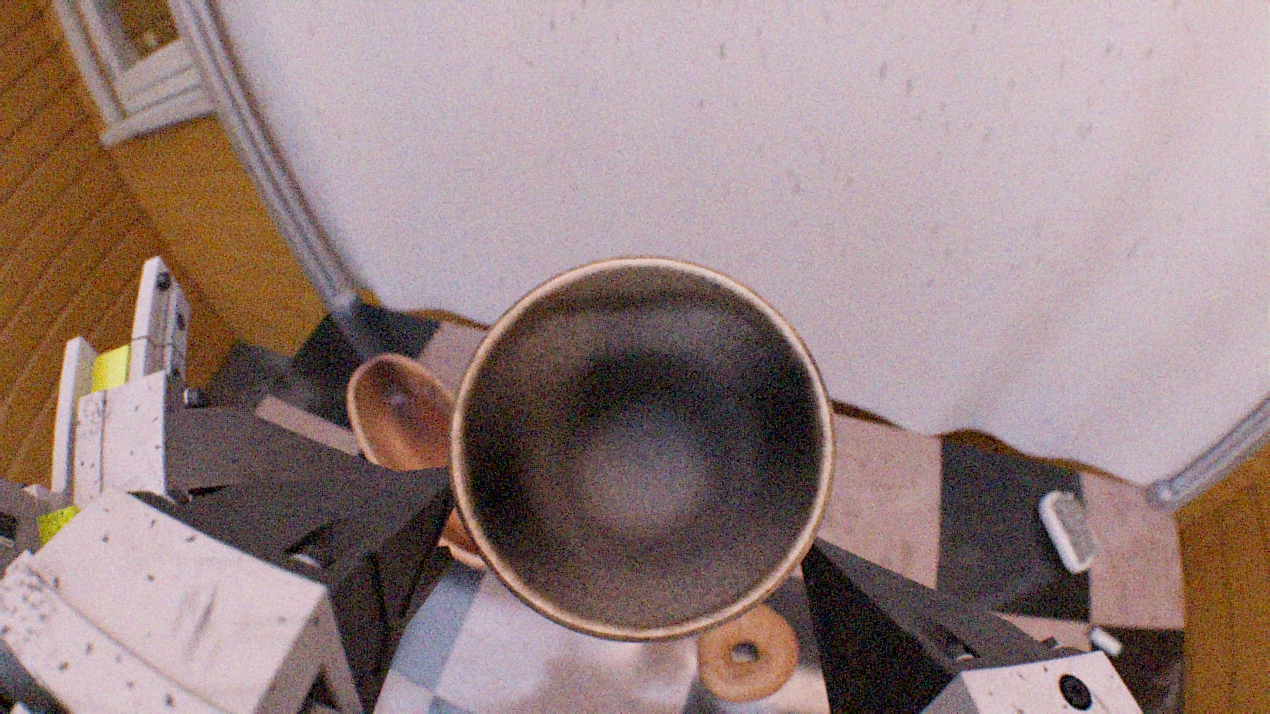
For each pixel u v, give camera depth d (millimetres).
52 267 753
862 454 497
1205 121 167
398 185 485
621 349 153
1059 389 401
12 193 555
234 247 1034
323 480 82
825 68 268
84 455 69
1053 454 465
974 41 218
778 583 94
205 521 52
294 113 416
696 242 428
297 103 400
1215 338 264
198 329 1363
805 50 265
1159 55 153
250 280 1148
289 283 1089
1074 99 211
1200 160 188
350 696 56
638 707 365
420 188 476
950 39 223
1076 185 247
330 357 611
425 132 410
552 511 147
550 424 157
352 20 330
